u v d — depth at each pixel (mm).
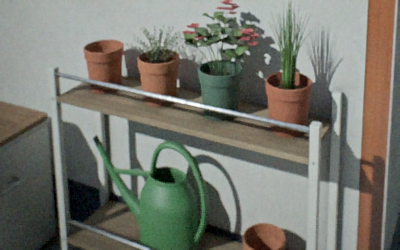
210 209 1869
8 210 1858
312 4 1572
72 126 2082
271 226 1702
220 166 1818
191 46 1779
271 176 1739
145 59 1735
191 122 1583
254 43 1521
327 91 1602
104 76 1750
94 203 2106
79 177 2116
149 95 1585
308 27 1590
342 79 1575
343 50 1557
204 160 1842
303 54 1613
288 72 1495
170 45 1666
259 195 1772
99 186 2079
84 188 2114
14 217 1886
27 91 2153
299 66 1626
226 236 1860
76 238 1849
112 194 2055
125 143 1981
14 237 1893
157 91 1662
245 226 1819
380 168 1575
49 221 2046
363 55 1535
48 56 2068
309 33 1464
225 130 1538
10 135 1835
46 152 2001
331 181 1615
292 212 1730
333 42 1566
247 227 1816
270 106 1509
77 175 2119
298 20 1600
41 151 1978
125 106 1682
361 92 1557
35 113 1990
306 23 1491
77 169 2113
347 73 1565
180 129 1557
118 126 1980
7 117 1960
